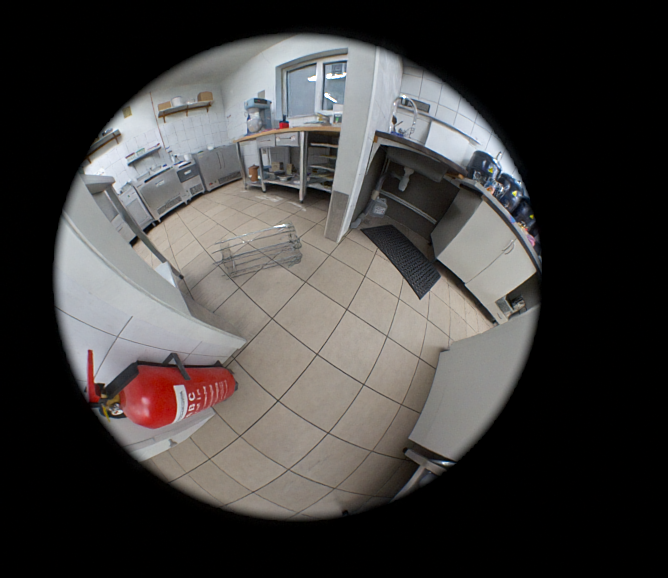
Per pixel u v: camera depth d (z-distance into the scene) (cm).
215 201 166.2
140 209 104.2
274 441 30.5
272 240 103.5
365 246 101.9
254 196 163.5
